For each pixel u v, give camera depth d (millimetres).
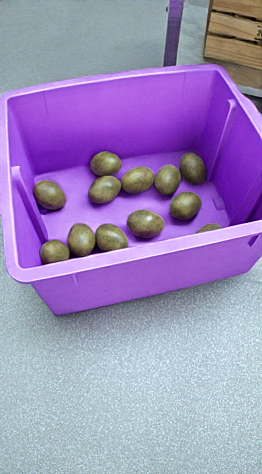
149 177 999
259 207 832
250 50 1037
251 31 975
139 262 690
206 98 962
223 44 1044
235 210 961
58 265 605
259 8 895
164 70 864
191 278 856
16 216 679
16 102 830
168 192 1000
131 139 1038
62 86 829
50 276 596
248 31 978
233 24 970
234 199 955
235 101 829
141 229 928
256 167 808
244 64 1091
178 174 1007
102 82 845
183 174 1039
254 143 793
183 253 703
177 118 1006
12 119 845
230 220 1002
